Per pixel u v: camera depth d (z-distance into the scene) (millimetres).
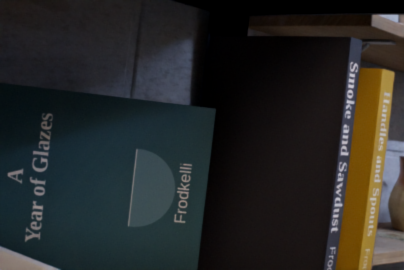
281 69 714
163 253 728
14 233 700
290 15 979
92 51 912
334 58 673
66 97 708
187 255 732
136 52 965
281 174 703
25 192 702
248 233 724
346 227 718
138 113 721
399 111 1456
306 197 681
